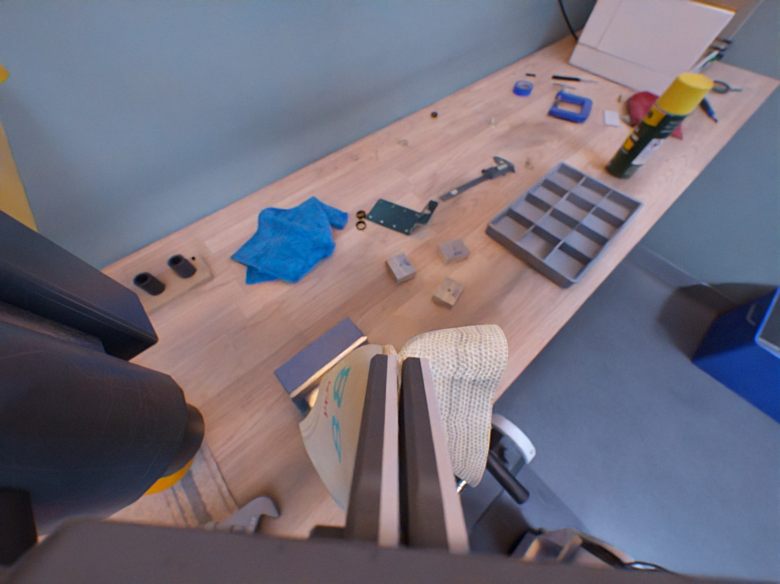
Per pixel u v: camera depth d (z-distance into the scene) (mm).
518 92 871
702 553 1002
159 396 119
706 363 1286
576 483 1105
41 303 107
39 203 436
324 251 538
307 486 373
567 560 584
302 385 335
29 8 322
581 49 933
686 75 529
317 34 533
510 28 873
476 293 522
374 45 621
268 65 514
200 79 464
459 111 831
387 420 67
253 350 466
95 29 362
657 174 691
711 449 1164
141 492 115
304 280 535
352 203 639
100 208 491
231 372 448
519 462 967
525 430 1198
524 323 492
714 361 1252
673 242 1453
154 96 441
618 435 1189
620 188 665
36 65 351
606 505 1070
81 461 86
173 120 476
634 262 1639
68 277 120
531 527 904
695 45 756
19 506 70
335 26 545
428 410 71
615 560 503
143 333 148
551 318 497
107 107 415
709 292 1455
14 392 70
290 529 352
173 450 123
